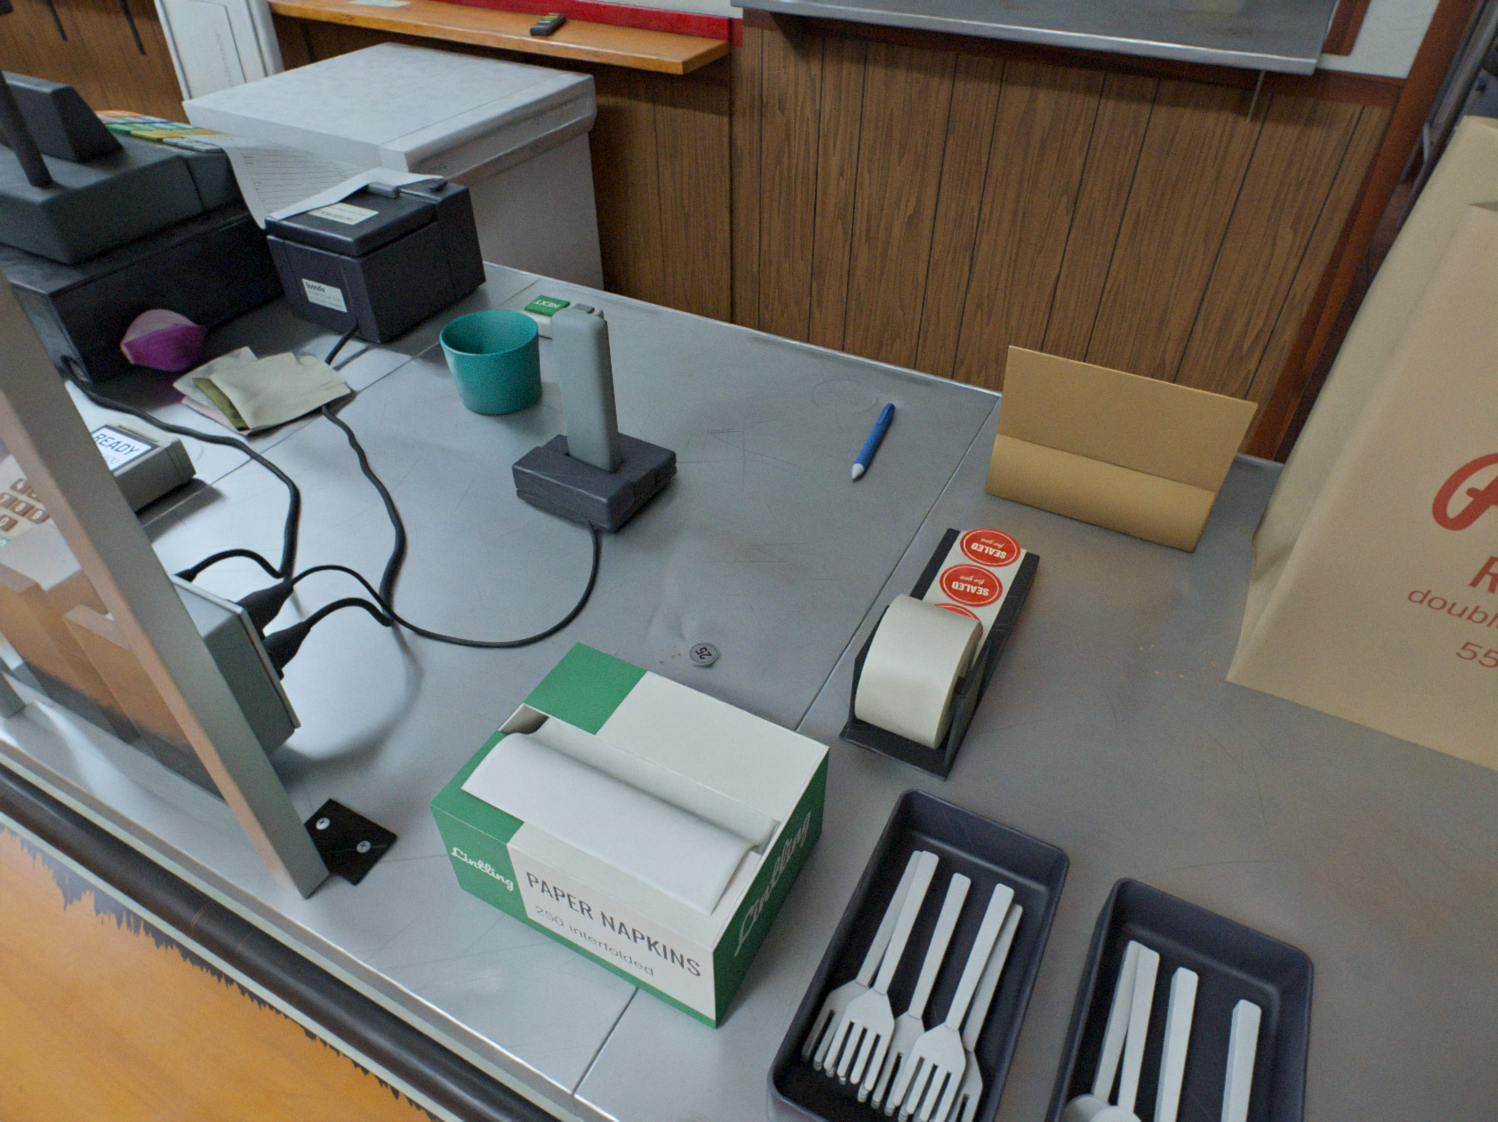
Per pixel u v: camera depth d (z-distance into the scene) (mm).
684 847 498
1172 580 798
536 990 535
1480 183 589
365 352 1088
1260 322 1986
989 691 704
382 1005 565
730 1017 524
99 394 1017
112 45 3155
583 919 515
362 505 872
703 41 2148
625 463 862
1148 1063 503
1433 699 649
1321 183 1791
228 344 1101
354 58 2288
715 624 757
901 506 874
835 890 582
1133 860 599
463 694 700
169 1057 559
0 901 633
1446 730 655
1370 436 563
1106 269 2071
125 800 629
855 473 898
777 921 567
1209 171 1867
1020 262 2152
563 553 822
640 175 2477
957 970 541
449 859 597
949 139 2067
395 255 1070
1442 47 1592
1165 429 752
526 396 989
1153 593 786
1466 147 595
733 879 490
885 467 920
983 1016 510
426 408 998
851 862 597
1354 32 1634
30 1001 583
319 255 1050
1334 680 676
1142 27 1693
